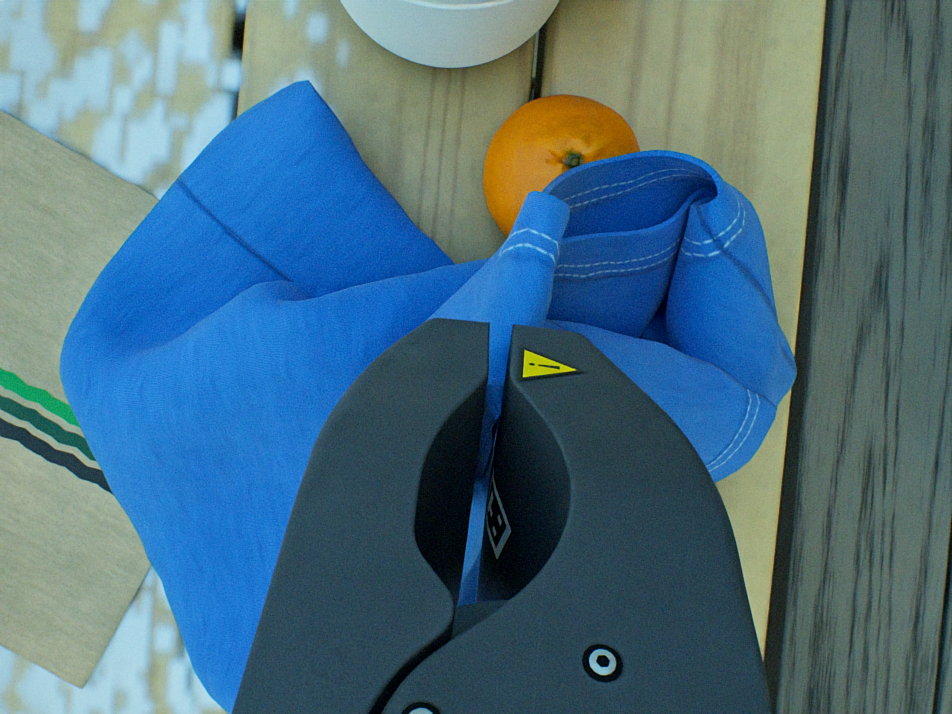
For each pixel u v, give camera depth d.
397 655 0.096
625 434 0.133
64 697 0.318
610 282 0.279
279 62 0.316
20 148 0.308
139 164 0.313
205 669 0.297
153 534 0.296
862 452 0.648
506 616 0.101
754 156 0.329
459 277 0.283
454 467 0.146
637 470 0.125
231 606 0.302
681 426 0.253
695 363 0.267
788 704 0.651
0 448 0.312
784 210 0.331
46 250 0.311
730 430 0.273
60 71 0.311
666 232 0.271
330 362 0.266
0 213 0.309
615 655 0.098
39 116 0.310
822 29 0.331
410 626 0.099
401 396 0.136
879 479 0.650
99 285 0.288
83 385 0.273
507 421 0.152
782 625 0.654
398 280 0.277
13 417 0.312
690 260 0.270
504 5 0.244
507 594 0.166
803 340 0.654
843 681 0.653
